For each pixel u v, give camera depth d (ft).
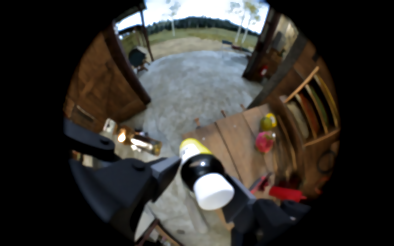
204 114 4.287
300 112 0.552
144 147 2.188
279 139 0.968
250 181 0.741
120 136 2.070
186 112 4.272
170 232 1.287
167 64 6.509
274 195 0.495
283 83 0.785
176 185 2.846
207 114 4.298
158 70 6.017
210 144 0.916
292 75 0.531
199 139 0.931
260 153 0.889
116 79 1.632
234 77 5.981
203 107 4.457
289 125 0.923
